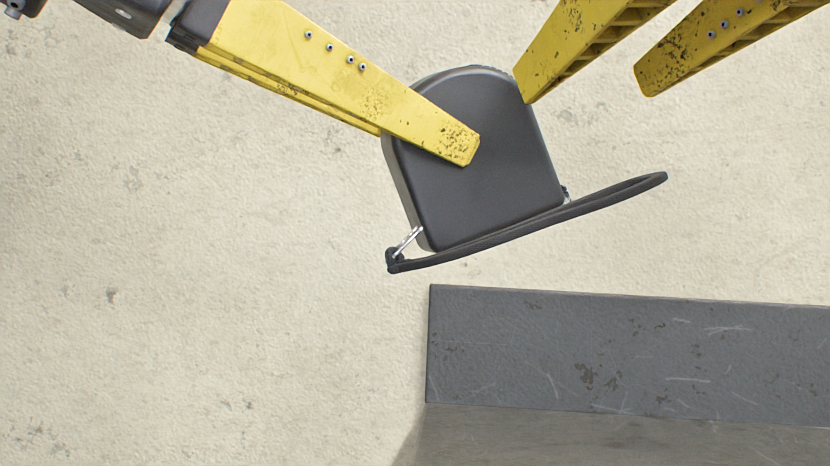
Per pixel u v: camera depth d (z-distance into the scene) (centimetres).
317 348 91.8
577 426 88.1
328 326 91.5
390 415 92.3
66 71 89.7
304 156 89.6
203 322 92.0
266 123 89.4
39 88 90.0
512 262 89.9
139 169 90.5
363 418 92.4
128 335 92.5
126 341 92.6
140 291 91.9
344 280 90.9
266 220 90.5
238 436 93.2
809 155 87.5
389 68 88.3
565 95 87.8
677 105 87.5
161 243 91.3
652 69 55.4
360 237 90.3
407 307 90.9
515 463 81.7
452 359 90.5
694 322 89.0
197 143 89.9
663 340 89.3
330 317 91.4
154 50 89.1
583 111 87.9
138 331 92.4
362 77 56.6
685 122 87.6
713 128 87.6
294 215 90.3
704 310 88.8
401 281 90.6
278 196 90.2
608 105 87.8
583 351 89.8
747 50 86.6
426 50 87.9
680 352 89.4
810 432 88.7
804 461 83.8
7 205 91.5
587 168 88.5
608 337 89.5
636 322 89.2
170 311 92.0
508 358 90.2
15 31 89.5
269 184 90.1
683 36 54.1
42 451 94.3
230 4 54.0
